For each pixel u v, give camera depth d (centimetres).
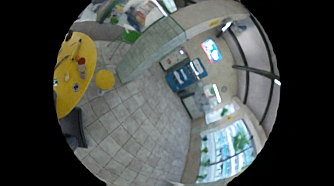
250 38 61.8
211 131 258.4
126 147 77.5
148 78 227.3
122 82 133.4
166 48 102.2
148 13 298.5
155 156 106.0
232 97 312.8
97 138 47.2
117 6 99.0
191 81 302.8
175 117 256.6
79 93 20.3
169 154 136.7
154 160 96.9
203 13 50.9
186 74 300.4
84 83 25.7
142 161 78.3
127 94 136.8
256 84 114.0
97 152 31.3
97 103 74.4
